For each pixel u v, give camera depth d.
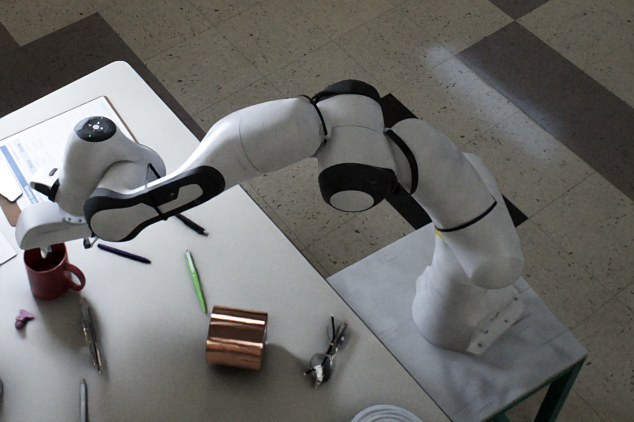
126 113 2.215
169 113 2.218
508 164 3.075
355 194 1.471
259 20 3.512
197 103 3.219
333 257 2.814
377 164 1.490
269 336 1.836
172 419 1.723
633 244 2.883
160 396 1.751
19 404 1.738
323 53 3.401
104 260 1.942
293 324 1.854
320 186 1.503
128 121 2.198
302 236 2.862
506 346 1.917
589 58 3.419
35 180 1.716
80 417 1.723
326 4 3.582
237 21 3.505
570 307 2.730
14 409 1.732
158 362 1.795
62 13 3.511
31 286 1.864
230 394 1.756
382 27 3.503
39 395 1.749
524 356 1.904
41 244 1.755
